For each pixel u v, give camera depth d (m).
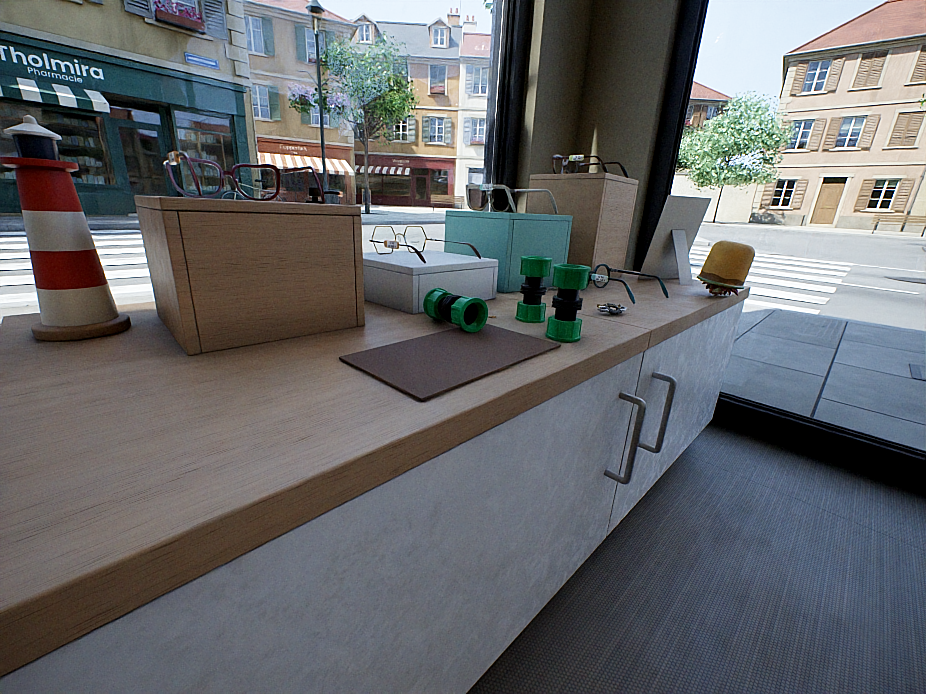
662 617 0.638
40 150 0.394
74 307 0.428
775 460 1.078
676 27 1.133
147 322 0.502
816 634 0.622
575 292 0.487
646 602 0.662
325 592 0.267
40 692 0.168
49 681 0.170
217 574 0.210
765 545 0.791
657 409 0.714
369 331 0.506
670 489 0.943
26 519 0.192
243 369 0.375
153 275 0.484
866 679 0.563
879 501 0.934
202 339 0.405
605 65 1.246
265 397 0.323
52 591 0.159
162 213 0.357
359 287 0.509
